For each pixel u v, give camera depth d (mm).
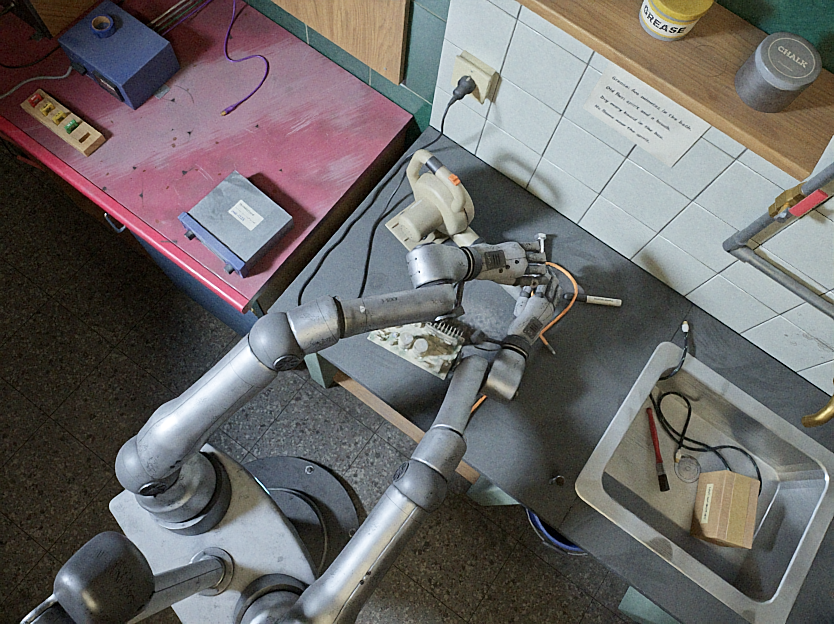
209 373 1043
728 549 1475
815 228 1085
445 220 1381
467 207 1358
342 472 2120
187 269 1414
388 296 1047
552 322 1427
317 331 993
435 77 1411
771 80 778
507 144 1437
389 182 1511
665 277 1469
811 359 1376
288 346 984
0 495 2006
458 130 1512
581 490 1322
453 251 1123
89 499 2025
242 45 1607
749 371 1441
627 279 1486
